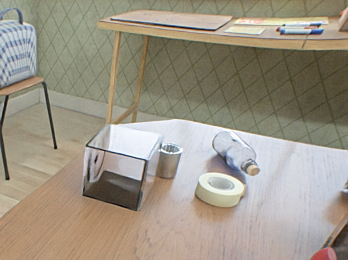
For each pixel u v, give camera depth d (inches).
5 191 68.78
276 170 20.68
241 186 17.62
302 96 77.58
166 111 93.39
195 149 22.67
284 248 15.00
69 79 103.46
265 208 17.39
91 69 98.34
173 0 80.47
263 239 15.41
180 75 87.23
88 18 91.92
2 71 64.79
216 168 20.63
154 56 88.13
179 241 15.01
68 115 104.39
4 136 89.88
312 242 15.43
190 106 89.67
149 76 91.13
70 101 106.34
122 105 98.89
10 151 83.14
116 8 87.27
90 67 98.20
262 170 20.63
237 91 82.82
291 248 15.02
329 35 55.31
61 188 18.10
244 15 75.64
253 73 79.61
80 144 88.34
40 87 110.17
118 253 14.19
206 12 78.48
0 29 62.87
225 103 85.31
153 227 15.72
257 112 82.96
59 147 86.32
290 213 17.14
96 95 101.50
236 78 81.64
